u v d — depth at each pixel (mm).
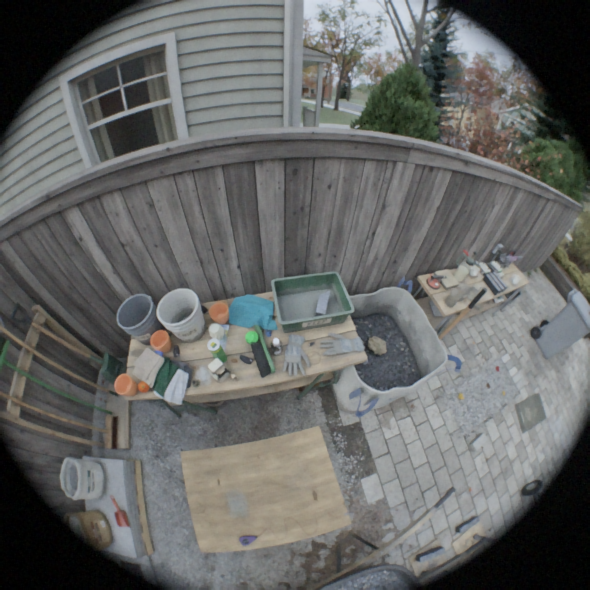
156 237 1054
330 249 1432
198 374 1126
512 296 2049
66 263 953
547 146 1956
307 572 798
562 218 1870
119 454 1297
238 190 992
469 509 956
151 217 961
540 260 2824
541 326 2118
